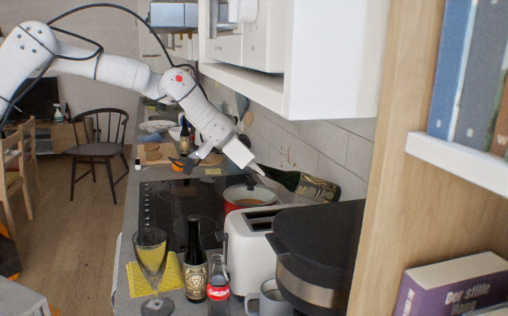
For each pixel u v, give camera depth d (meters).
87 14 4.418
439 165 0.255
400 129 0.287
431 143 0.262
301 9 0.292
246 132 1.811
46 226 2.843
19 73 0.638
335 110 0.330
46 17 4.294
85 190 3.593
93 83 4.708
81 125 4.410
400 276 0.343
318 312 0.470
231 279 0.826
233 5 0.416
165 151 1.936
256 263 0.790
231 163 1.668
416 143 0.278
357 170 0.839
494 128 0.226
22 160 2.770
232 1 0.415
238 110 1.830
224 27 0.504
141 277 0.896
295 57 0.304
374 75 0.330
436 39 0.270
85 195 3.474
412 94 0.279
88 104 4.775
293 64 0.306
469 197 0.336
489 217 0.355
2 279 0.821
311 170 1.092
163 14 0.811
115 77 0.734
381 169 0.296
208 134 0.808
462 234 0.351
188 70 3.495
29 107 4.381
